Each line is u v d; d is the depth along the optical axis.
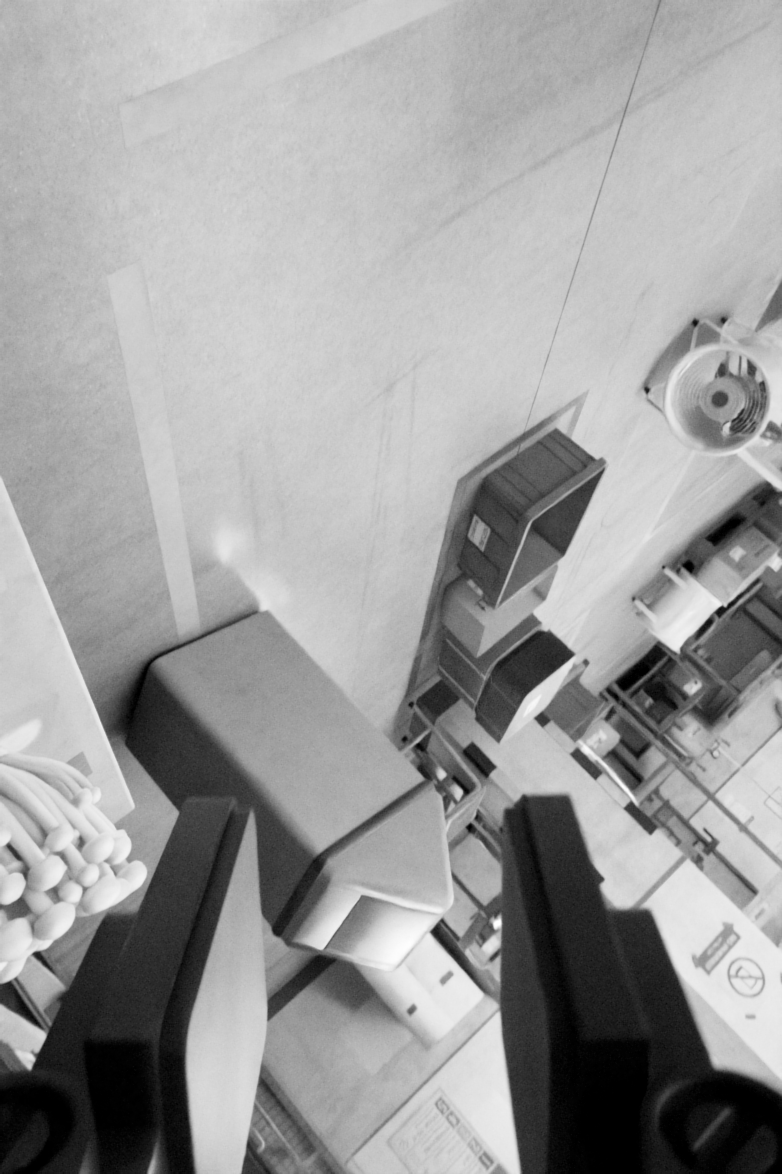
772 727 9.007
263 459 2.045
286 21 1.314
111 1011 0.077
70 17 1.108
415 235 1.859
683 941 3.859
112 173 1.293
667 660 9.262
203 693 2.284
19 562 0.452
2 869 0.482
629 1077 0.074
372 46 1.451
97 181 1.286
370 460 2.383
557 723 5.423
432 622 3.654
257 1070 0.111
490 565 3.212
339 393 2.069
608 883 3.948
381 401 2.217
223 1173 0.091
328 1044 7.419
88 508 1.756
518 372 2.617
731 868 8.248
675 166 2.403
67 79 1.158
